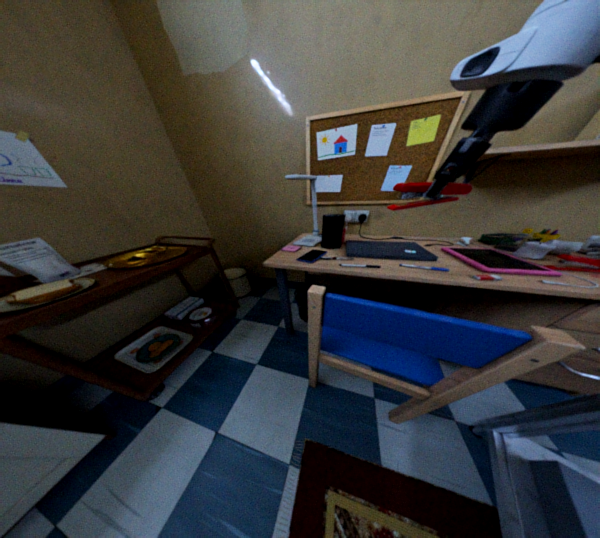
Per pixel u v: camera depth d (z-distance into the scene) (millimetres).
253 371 819
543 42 162
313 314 372
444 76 585
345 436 589
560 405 385
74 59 632
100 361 786
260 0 587
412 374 448
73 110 648
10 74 525
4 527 399
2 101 520
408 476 500
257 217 1170
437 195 290
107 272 618
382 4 530
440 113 634
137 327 980
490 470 508
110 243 810
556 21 154
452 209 829
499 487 420
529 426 432
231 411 667
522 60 174
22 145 561
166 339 891
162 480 508
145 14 685
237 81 741
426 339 296
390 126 692
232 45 674
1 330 341
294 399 701
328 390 730
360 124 714
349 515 442
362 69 624
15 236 575
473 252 629
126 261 699
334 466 522
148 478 512
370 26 561
